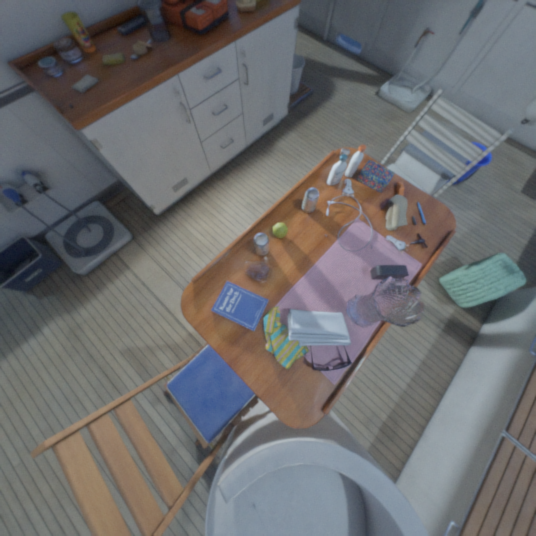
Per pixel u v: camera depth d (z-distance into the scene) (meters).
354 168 1.042
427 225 1.019
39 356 1.463
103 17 1.190
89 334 1.517
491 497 0.921
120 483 0.668
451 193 1.998
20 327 1.522
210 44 1.193
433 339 1.557
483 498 0.919
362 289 0.904
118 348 1.490
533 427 1.011
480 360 1.401
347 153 1.125
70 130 1.400
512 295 1.572
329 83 2.486
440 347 1.540
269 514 0.841
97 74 1.088
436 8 1.996
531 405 1.042
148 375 1.439
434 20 2.054
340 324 0.810
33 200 1.366
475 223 1.894
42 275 1.616
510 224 1.899
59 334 1.512
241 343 0.825
